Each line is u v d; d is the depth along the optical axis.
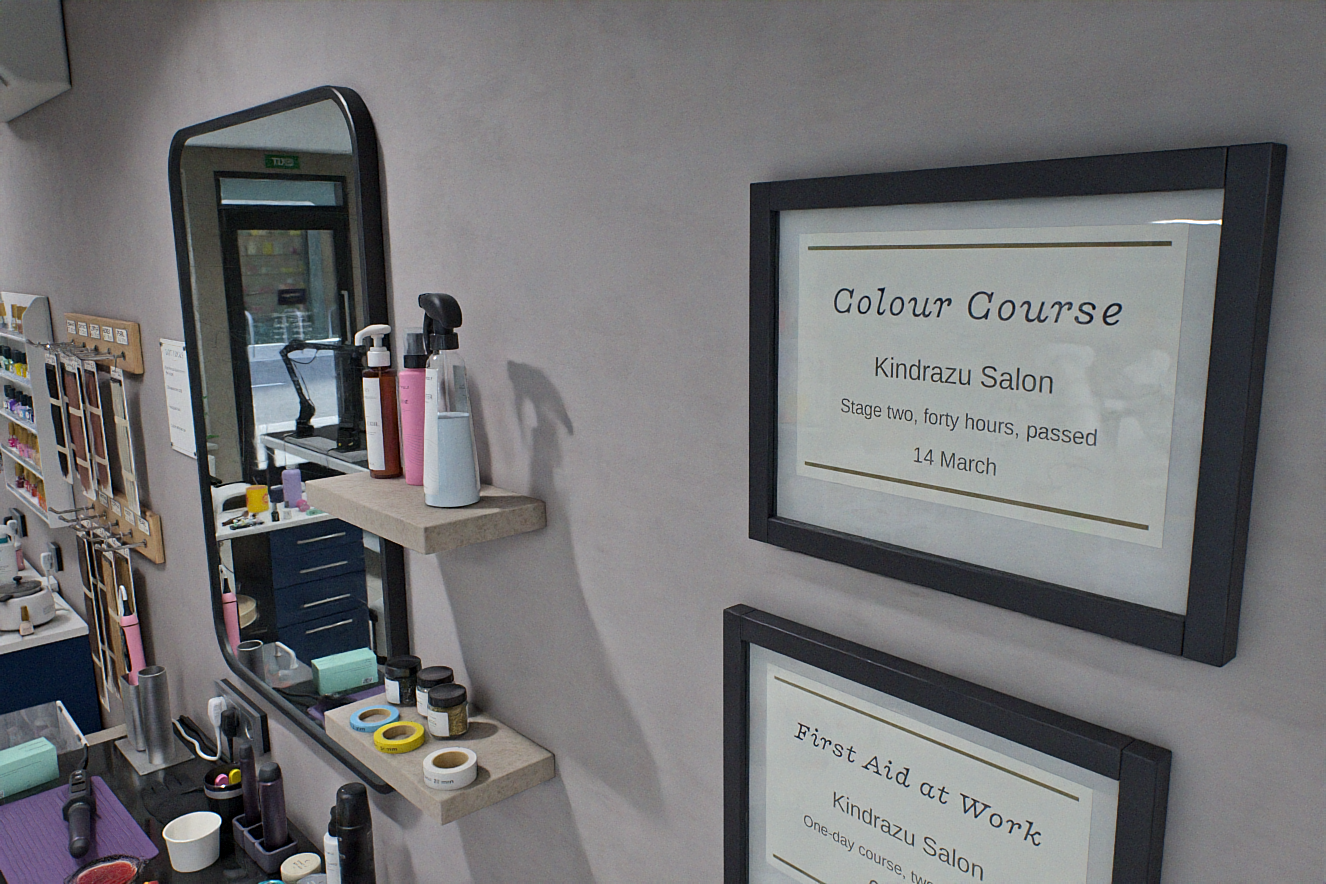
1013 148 0.649
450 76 1.129
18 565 3.446
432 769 1.088
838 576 0.807
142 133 1.977
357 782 1.479
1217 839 0.612
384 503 1.103
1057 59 0.620
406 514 1.055
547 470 1.093
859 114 0.732
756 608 0.882
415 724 1.210
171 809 1.871
